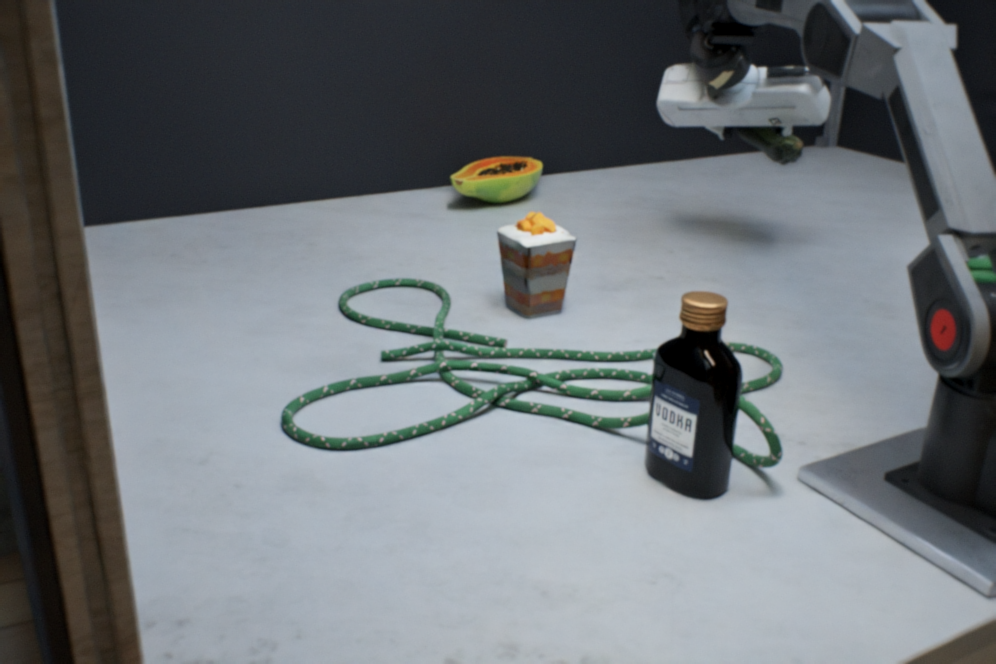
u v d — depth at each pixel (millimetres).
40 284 254
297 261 1154
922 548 631
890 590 600
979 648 582
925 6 777
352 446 741
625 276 1133
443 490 695
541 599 585
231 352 907
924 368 912
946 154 672
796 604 586
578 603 582
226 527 645
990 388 633
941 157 673
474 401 794
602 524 660
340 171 1410
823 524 666
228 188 1338
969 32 1591
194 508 665
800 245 1264
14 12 230
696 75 1183
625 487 705
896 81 713
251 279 1093
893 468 717
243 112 1313
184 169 1300
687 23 1120
